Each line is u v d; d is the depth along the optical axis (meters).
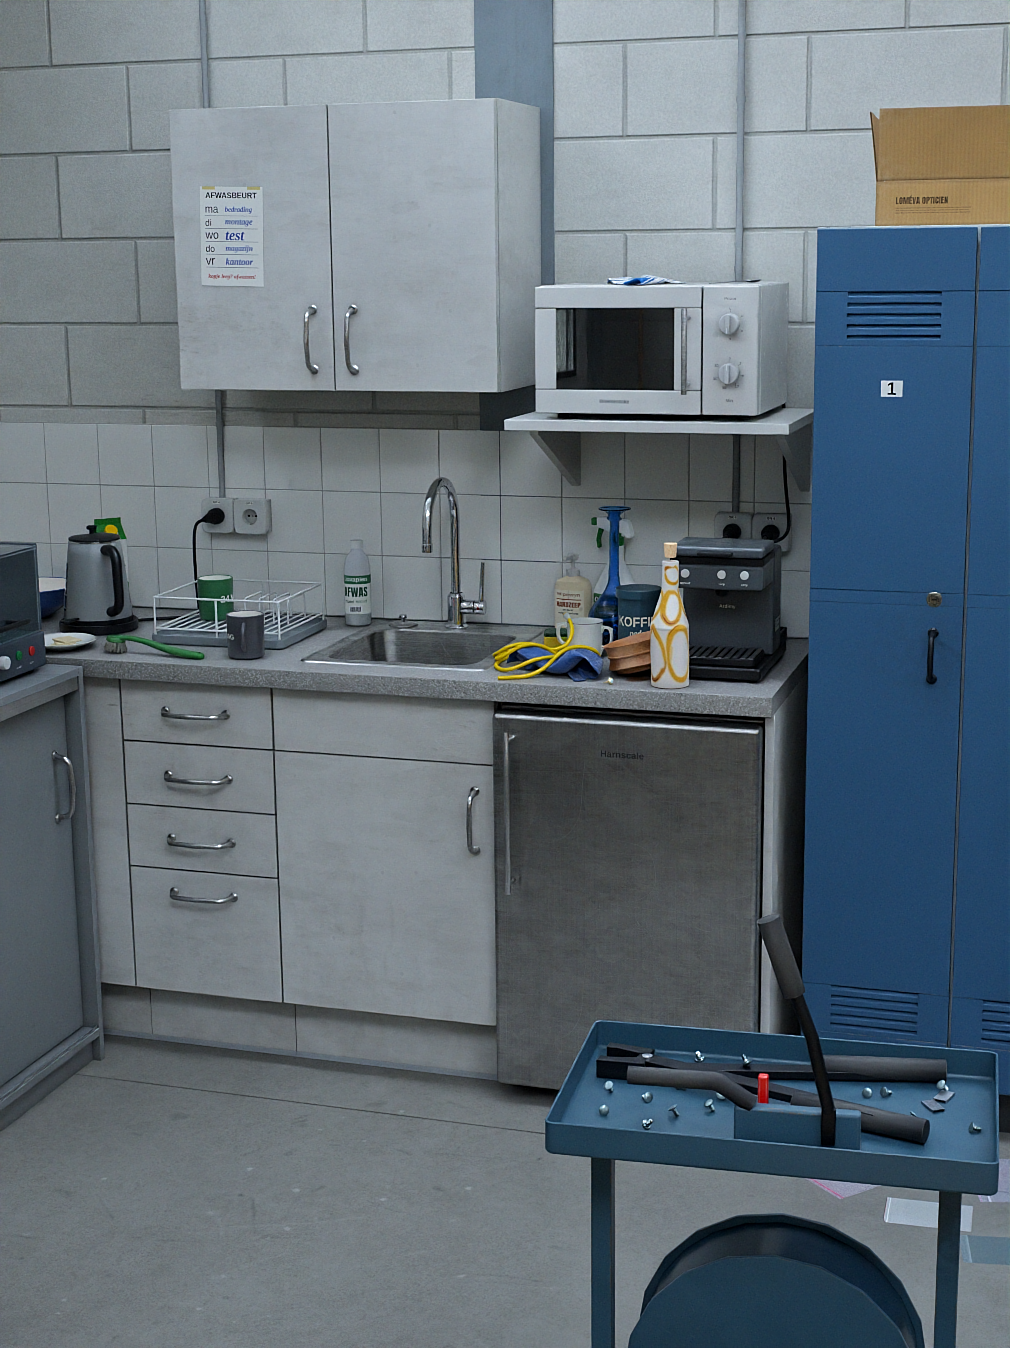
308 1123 4.076
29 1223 3.668
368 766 4.147
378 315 4.190
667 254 4.311
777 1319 2.332
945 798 3.840
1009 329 3.628
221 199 4.243
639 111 4.267
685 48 4.210
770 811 3.901
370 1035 4.350
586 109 4.300
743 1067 2.421
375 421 4.594
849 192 4.168
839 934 3.961
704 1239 2.441
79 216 4.717
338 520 4.665
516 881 4.054
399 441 4.579
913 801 3.861
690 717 3.937
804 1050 2.455
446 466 4.556
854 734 3.869
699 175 4.255
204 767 4.266
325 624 4.562
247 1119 4.098
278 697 4.178
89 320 4.764
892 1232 3.596
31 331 4.817
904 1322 2.371
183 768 4.282
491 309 4.112
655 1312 2.368
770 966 3.968
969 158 3.704
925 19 4.053
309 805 4.208
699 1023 3.995
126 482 4.814
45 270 4.773
